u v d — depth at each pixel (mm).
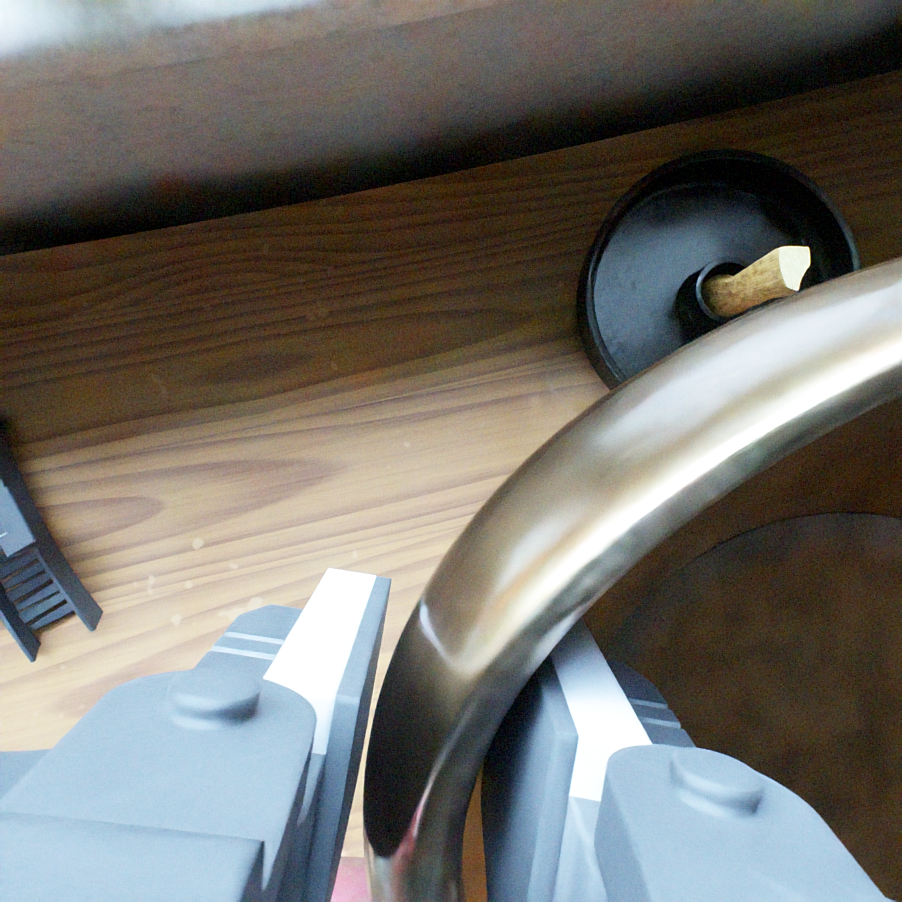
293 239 433
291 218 433
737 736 119
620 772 52
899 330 60
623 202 405
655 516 59
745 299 368
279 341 431
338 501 428
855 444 106
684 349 77
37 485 425
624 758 54
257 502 427
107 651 423
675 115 502
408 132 442
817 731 122
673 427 63
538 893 60
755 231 431
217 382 429
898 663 123
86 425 426
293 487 428
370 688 83
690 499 59
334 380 431
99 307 429
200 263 431
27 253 429
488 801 88
